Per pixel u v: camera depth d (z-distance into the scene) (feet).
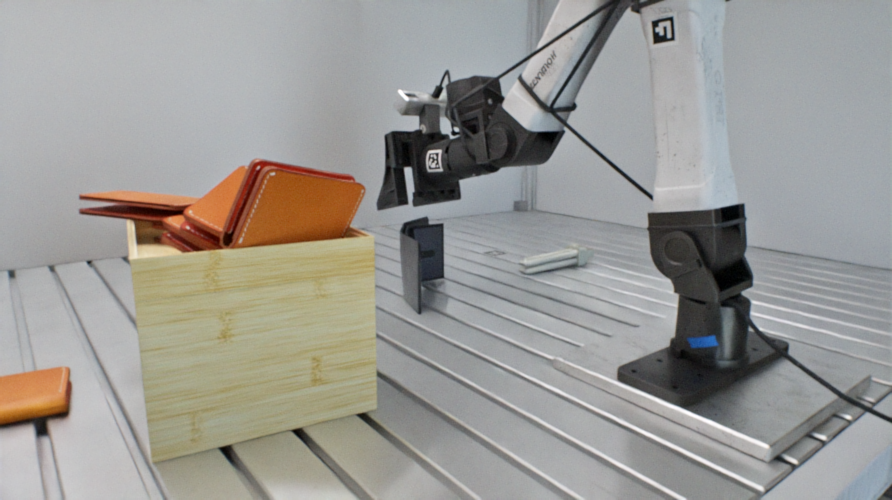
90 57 3.139
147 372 1.326
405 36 4.298
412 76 4.392
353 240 1.504
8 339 2.123
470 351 2.070
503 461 1.389
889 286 2.918
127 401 1.667
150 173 3.411
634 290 2.807
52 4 3.002
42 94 3.039
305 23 3.824
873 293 2.795
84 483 1.293
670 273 1.737
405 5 4.255
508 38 4.907
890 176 3.197
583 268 3.219
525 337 2.185
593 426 1.552
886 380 1.849
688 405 1.574
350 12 4.003
